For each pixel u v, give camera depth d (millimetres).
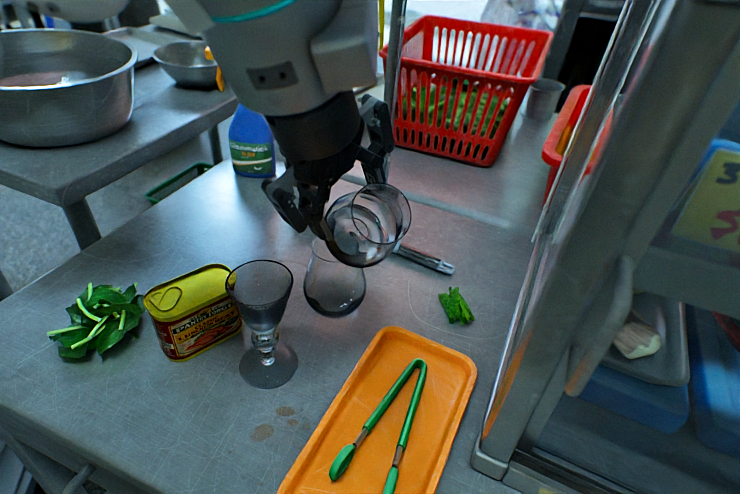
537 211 869
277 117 352
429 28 1133
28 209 1895
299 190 446
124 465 479
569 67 2534
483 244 784
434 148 1017
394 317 646
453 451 505
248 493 462
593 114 631
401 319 644
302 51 293
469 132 937
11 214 1864
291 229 786
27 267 1648
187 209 812
